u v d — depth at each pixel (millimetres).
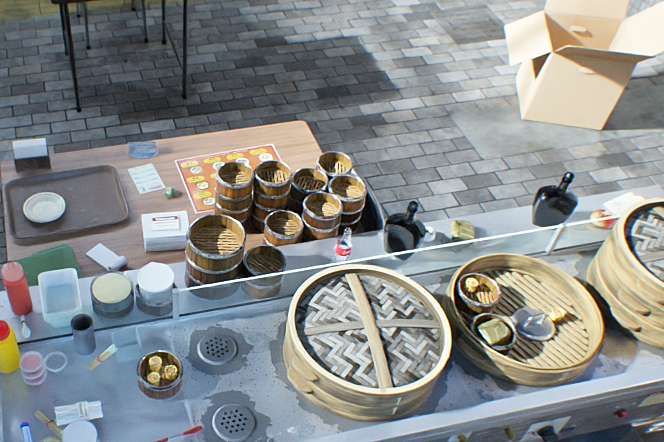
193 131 4154
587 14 4171
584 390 1991
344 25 4960
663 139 4159
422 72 4587
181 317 2173
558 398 1973
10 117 4222
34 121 4201
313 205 2436
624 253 2094
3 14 5006
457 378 2053
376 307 2041
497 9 5131
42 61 4617
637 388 2023
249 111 4290
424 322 2015
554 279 2252
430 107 4338
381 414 1926
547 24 4257
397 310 2040
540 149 4082
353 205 2427
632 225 2198
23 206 2571
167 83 4473
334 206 2434
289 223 2458
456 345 2120
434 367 1927
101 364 2070
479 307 2145
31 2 5114
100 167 2738
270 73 4561
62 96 4371
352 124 4222
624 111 4334
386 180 3892
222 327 2164
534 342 2120
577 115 4164
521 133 4178
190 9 5077
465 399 2007
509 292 2259
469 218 2491
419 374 1912
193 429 1913
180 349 2108
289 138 2900
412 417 1967
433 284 2288
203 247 2169
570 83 4029
